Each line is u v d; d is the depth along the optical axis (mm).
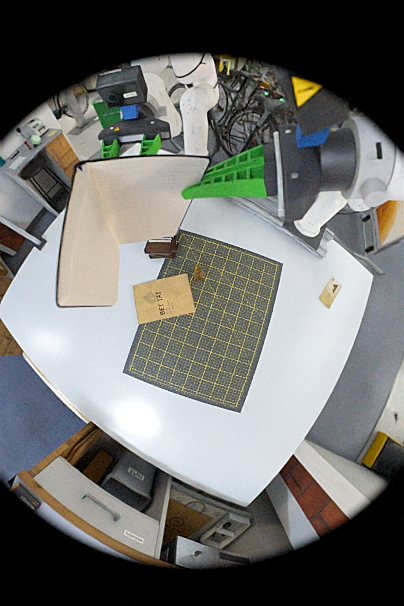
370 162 68
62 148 941
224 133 1339
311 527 317
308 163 97
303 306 561
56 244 596
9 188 979
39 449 1115
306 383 519
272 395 514
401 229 916
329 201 390
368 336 1317
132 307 556
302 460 636
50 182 1325
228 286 566
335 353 535
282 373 526
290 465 632
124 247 591
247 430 496
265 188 130
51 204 1511
